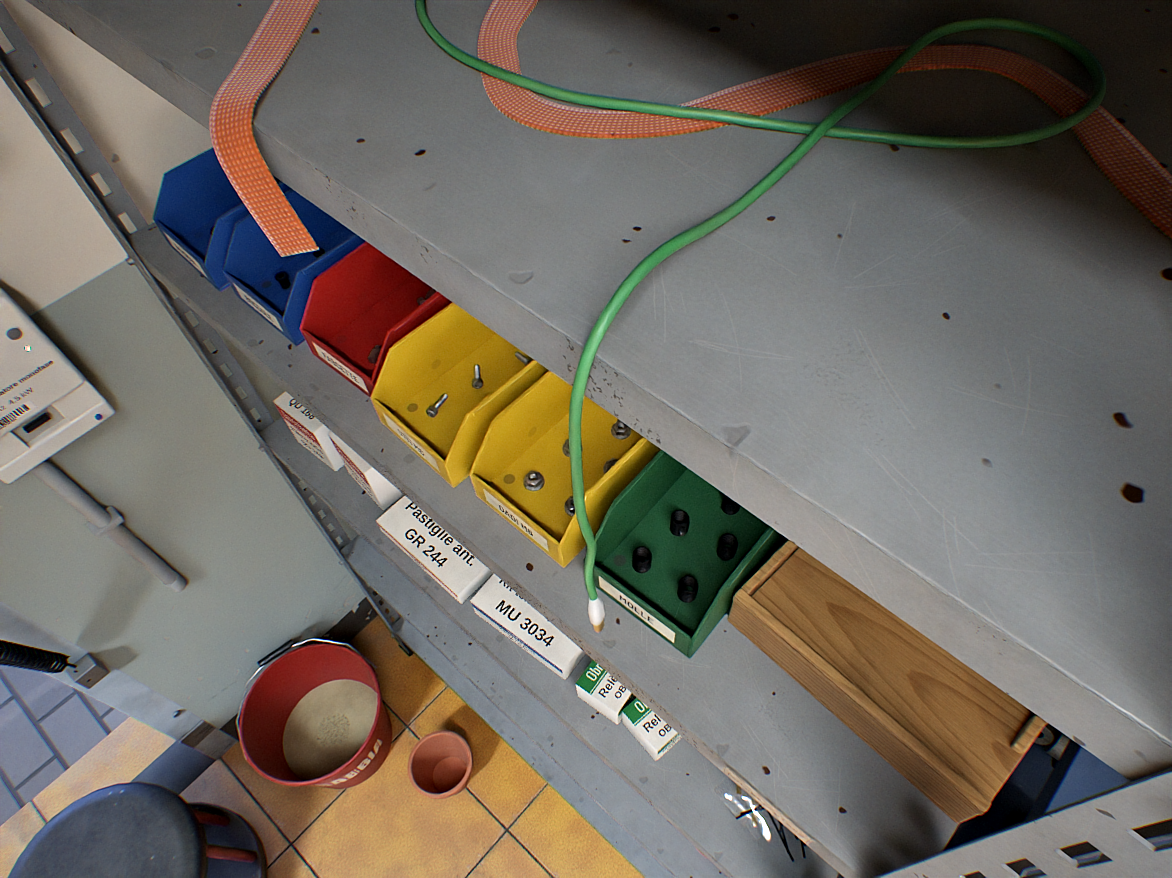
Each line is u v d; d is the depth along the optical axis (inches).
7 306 33.78
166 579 52.62
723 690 23.29
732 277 12.70
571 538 24.54
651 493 25.51
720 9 17.08
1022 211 13.39
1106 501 10.35
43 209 35.46
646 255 13.01
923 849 20.89
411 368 28.18
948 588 9.74
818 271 12.73
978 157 14.19
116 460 45.73
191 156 39.18
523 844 67.75
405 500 43.03
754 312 12.28
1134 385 11.36
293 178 15.67
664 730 35.37
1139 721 8.84
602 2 17.35
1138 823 9.88
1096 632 9.40
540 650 37.91
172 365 45.04
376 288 31.35
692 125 14.79
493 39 16.54
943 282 12.54
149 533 50.69
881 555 10.18
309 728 69.63
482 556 26.38
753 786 21.96
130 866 53.07
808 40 16.35
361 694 71.32
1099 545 10.01
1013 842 12.66
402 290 32.22
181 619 57.55
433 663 71.62
